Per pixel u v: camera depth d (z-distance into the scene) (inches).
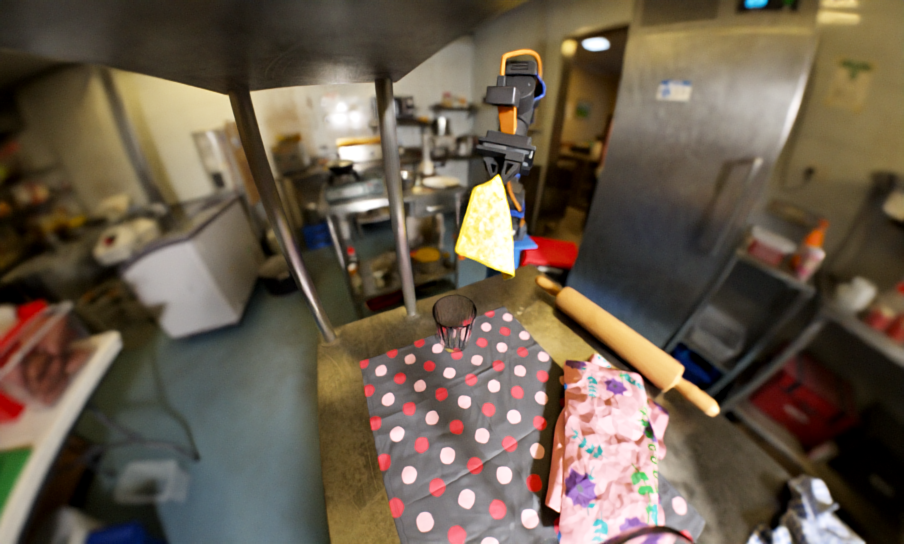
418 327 17.84
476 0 3.38
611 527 6.30
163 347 47.71
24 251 33.08
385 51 6.17
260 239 94.14
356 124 101.29
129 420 29.32
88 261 40.87
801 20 9.90
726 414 33.79
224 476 27.30
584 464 8.69
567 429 10.35
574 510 7.21
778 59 13.60
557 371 14.19
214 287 48.55
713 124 22.83
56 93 32.54
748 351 35.81
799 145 23.45
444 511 8.07
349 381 13.68
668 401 11.45
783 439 20.47
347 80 9.71
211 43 3.34
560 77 69.32
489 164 15.57
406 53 6.51
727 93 20.03
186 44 2.98
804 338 18.66
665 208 32.22
